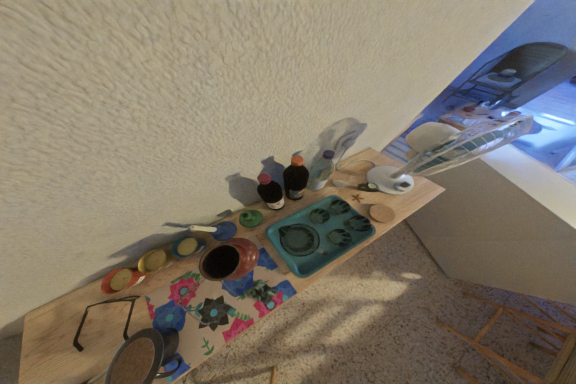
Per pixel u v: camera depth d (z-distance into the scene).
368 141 0.689
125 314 0.424
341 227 0.545
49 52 0.107
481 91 2.436
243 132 0.263
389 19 0.218
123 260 0.461
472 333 0.949
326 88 0.272
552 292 0.672
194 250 0.452
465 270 0.983
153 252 0.464
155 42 0.127
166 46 0.132
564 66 1.832
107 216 0.271
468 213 0.903
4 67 0.103
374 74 0.306
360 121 0.464
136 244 0.415
